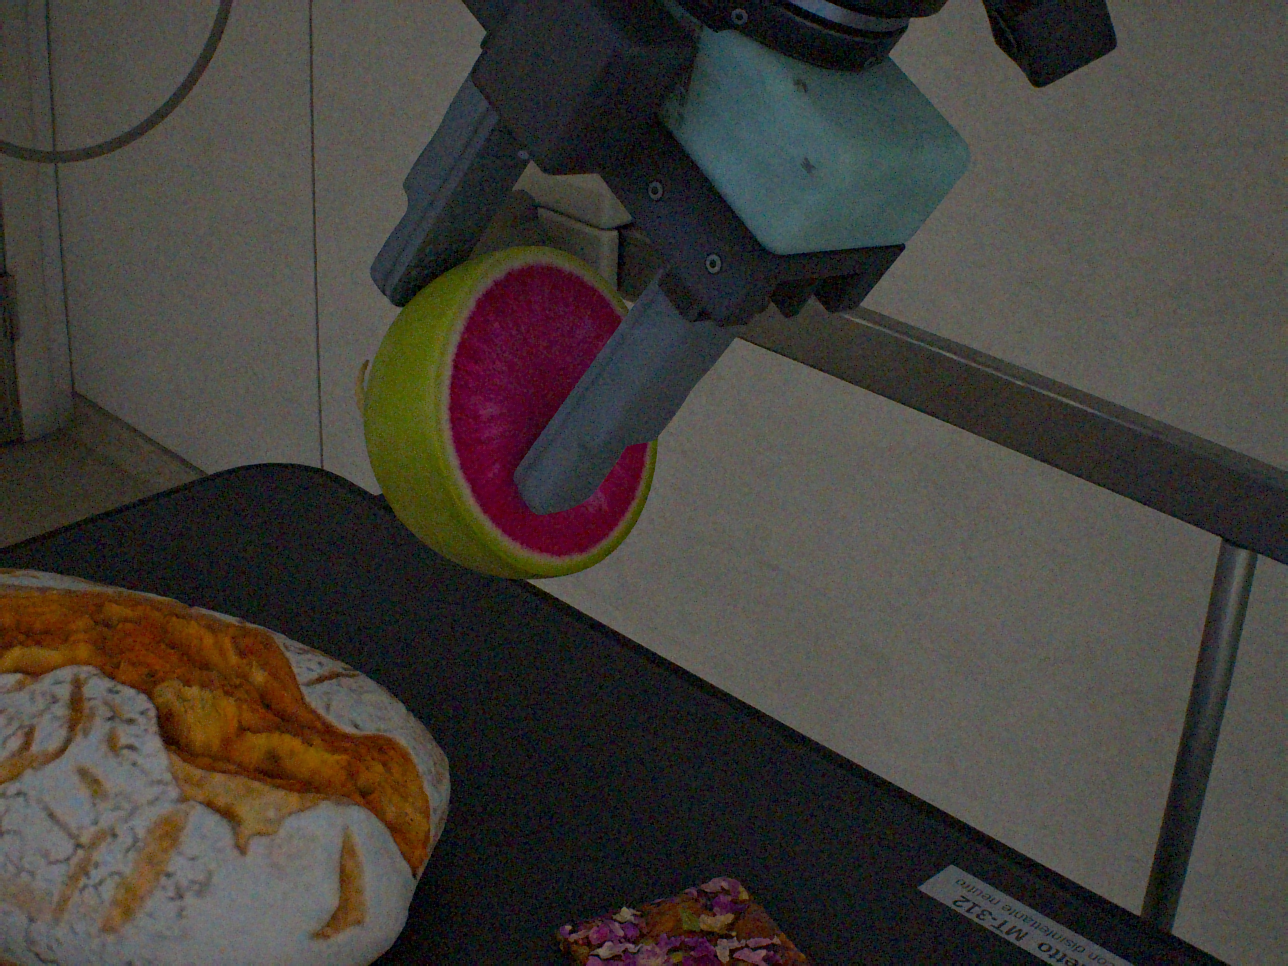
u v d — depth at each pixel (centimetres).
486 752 62.8
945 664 174.1
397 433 44.5
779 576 186.5
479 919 55.2
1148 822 161.9
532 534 46.1
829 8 36.4
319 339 232.2
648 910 54.9
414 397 44.1
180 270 252.0
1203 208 140.6
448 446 44.1
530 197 68.4
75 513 262.8
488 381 45.2
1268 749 150.5
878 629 178.9
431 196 45.3
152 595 58.8
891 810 61.0
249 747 51.3
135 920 47.9
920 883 57.6
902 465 170.8
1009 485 162.6
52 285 276.9
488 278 45.4
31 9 257.6
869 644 180.4
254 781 50.0
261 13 221.3
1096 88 144.2
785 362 177.4
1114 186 145.9
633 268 69.9
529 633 70.0
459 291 44.9
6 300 270.8
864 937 55.0
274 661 54.7
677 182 38.5
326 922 49.0
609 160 38.8
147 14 240.1
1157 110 140.9
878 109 37.6
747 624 191.9
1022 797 171.9
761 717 66.3
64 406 286.4
